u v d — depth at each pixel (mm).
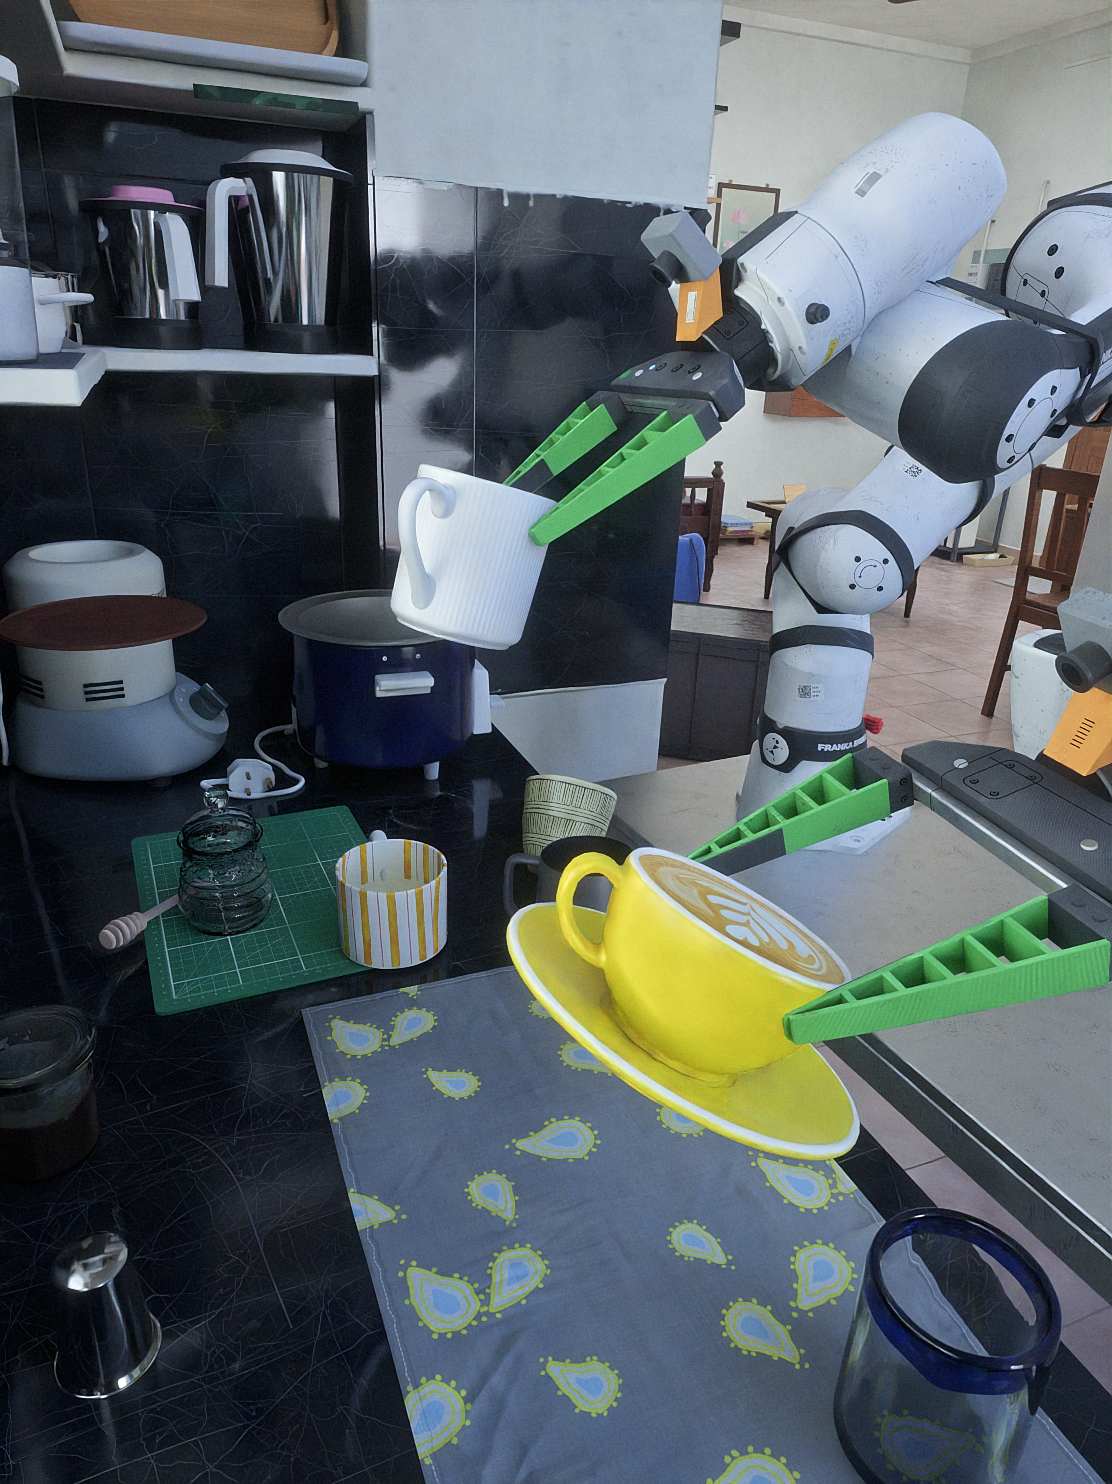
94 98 1059
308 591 1367
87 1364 477
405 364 1178
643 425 1322
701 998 329
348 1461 459
